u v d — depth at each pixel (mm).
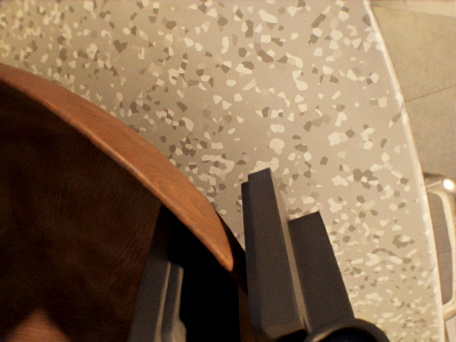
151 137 105
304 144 93
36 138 116
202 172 106
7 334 147
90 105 58
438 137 925
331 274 53
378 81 80
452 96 855
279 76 86
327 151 92
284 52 82
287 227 65
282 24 79
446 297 1201
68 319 159
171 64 91
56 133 112
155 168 53
